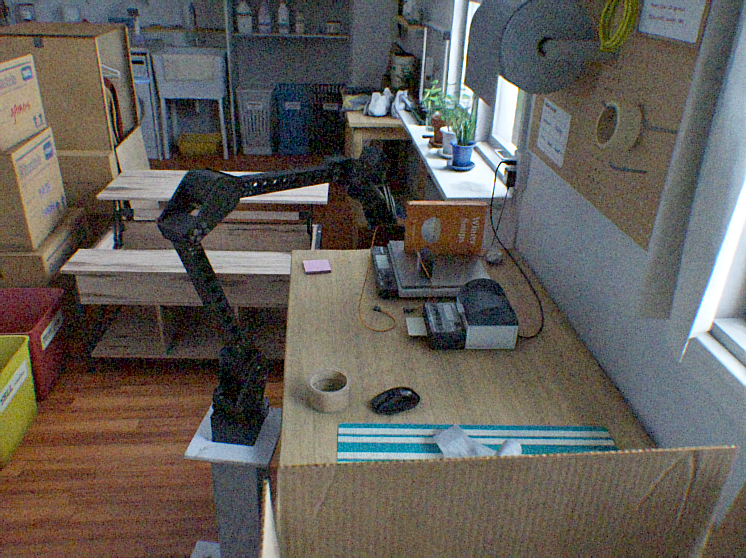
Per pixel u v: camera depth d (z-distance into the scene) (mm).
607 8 1313
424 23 3005
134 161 3576
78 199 3188
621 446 1240
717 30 849
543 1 1357
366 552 571
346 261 1961
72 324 2897
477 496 554
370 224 1520
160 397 2510
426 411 1318
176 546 1881
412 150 4325
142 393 2529
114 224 2849
